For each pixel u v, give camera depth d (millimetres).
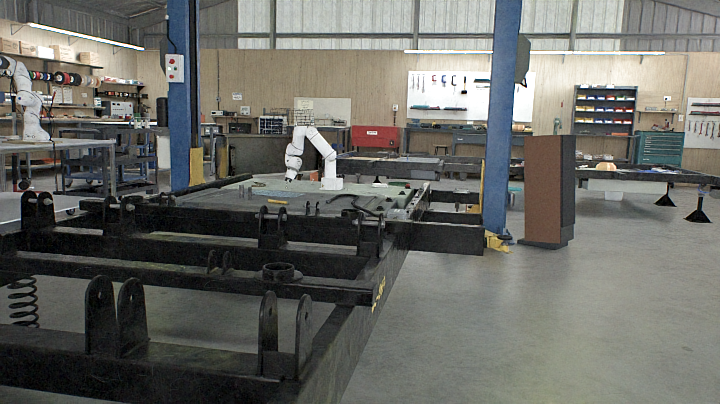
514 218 6220
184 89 5384
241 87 11559
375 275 1784
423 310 3122
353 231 2936
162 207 2579
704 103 9867
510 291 3523
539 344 2691
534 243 4813
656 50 10133
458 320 2982
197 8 5485
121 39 11803
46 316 2858
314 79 11226
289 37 11377
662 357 2583
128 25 11905
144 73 11946
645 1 10046
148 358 1116
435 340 2701
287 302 3186
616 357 2567
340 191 3762
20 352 1158
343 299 1457
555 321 3012
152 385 1105
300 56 11211
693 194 8998
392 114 11021
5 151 4016
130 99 11802
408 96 10868
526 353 2581
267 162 5316
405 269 3964
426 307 3173
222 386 1073
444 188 8781
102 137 5380
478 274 3893
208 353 1147
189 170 5526
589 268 4148
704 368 2478
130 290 1130
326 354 1173
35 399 2040
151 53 11843
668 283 3813
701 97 9882
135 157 6065
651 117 10094
